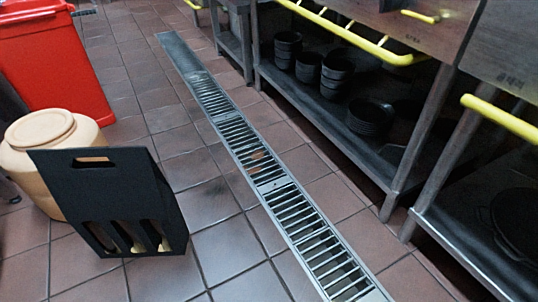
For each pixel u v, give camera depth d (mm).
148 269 889
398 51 1474
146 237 841
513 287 684
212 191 1113
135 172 689
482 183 919
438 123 1114
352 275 949
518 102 976
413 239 964
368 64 1508
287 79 1405
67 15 1079
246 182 1146
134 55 1985
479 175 944
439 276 874
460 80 1245
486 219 822
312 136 1353
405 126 1135
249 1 1400
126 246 871
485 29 476
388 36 655
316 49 1655
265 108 1518
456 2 502
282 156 1255
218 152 1274
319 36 1866
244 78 1662
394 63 624
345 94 1231
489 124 1201
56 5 1046
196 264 901
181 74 1785
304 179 1158
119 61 1917
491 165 977
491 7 458
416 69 1417
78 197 724
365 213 1039
